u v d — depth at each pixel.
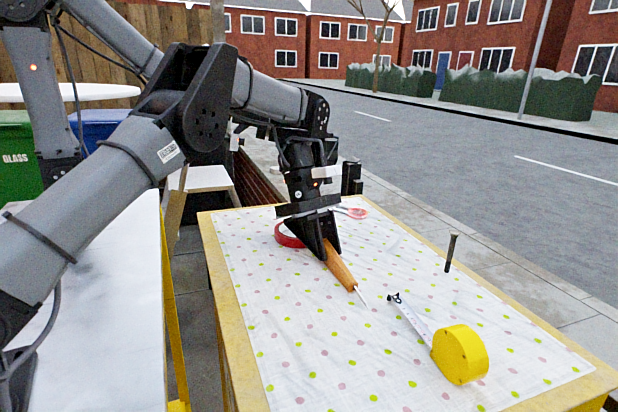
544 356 0.429
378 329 0.462
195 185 1.406
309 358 0.413
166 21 2.732
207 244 0.662
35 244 0.283
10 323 0.280
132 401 0.337
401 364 0.410
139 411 0.328
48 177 0.568
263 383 0.379
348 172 1.153
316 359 0.412
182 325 1.774
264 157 2.390
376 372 0.398
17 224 0.291
